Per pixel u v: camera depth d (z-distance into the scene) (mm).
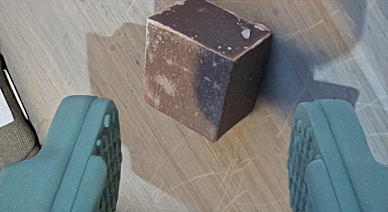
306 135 92
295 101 150
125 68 199
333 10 128
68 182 76
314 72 140
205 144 188
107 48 201
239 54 130
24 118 282
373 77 130
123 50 194
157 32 140
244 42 136
